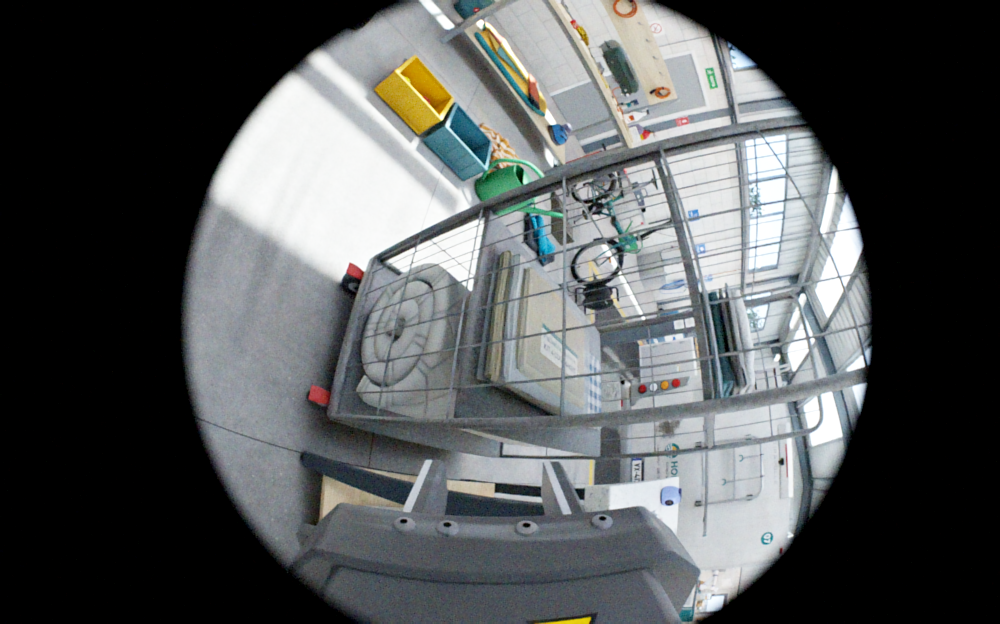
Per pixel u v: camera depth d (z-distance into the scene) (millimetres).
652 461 3440
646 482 503
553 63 3343
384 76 1261
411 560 61
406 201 1356
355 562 57
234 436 602
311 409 847
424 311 765
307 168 913
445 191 1610
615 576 60
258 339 730
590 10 2576
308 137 908
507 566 63
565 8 1738
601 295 2845
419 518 78
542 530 76
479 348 639
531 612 50
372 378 770
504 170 1766
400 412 755
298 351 846
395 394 706
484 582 59
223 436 571
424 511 97
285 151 825
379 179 1224
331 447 876
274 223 803
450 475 1305
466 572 60
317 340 913
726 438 3092
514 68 2117
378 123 1228
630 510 84
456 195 1688
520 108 2751
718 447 918
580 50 1734
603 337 3035
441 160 1612
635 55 2152
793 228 5297
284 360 798
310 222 928
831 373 5337
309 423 829
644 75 2327
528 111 2354
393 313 837
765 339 10305
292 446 758
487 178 1810
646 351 5116
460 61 1930
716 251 6390
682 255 461
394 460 1081
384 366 763
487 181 1805
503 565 63
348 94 1067
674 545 70
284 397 774
